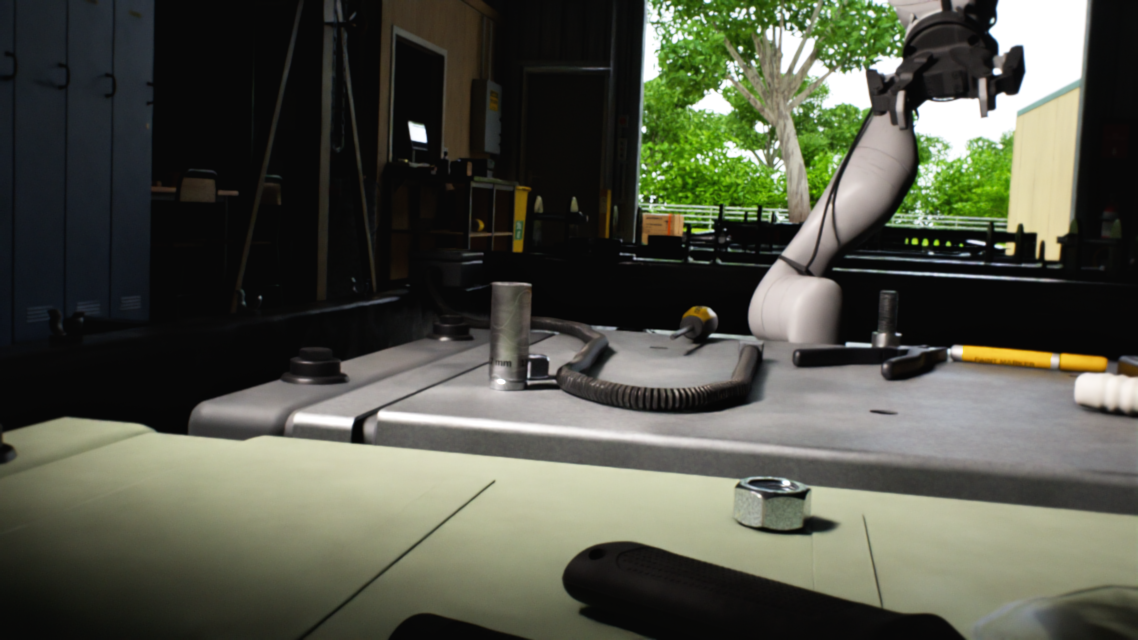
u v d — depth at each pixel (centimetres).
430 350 107.8
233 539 44.3
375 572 40.7
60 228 456.8
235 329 102.4
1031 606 40.6
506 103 1065.9
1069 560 46.7
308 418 72.1
